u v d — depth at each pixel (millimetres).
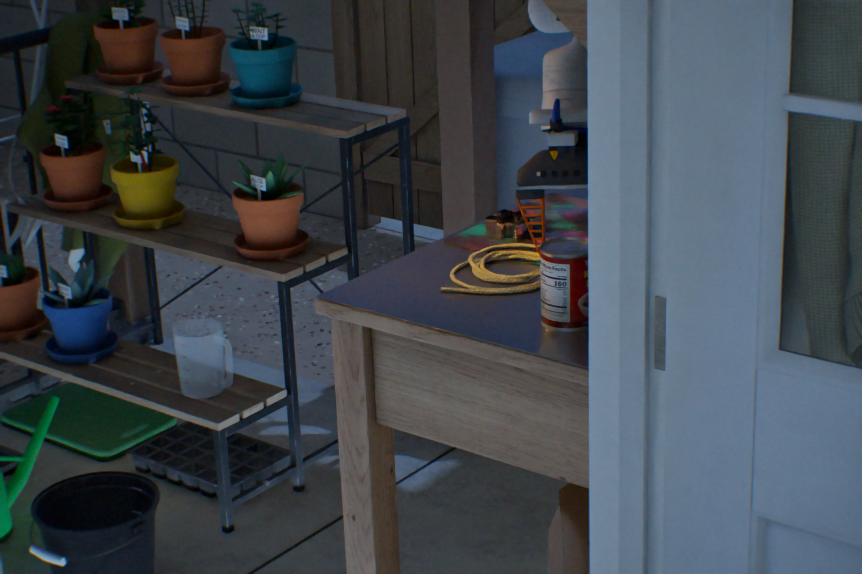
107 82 4121
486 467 3837
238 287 4980
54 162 3984
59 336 3822
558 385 2232
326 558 3479
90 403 4179
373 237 5373
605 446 1995
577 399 2219
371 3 5149
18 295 3933
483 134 3661
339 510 3671
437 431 2398
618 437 1978
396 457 3902
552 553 2434
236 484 3695
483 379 2312
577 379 2172
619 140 1849
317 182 5566
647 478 1967
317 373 4370
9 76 6410
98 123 4287
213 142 5818
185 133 5893
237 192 3695
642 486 1964
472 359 2313
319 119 3737
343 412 2480
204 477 3767
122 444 3956
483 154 3675
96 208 4046
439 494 3724
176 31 4049
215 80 4009
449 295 2418
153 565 3376
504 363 2243
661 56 1783
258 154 5702
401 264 2547
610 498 2015
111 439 3982
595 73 1842
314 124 3699
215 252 3716
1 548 3568
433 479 3792
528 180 2295
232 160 5787
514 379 2277
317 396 4237
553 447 2271
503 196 3837
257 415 3591
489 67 3631
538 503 3668
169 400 3616
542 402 2259
